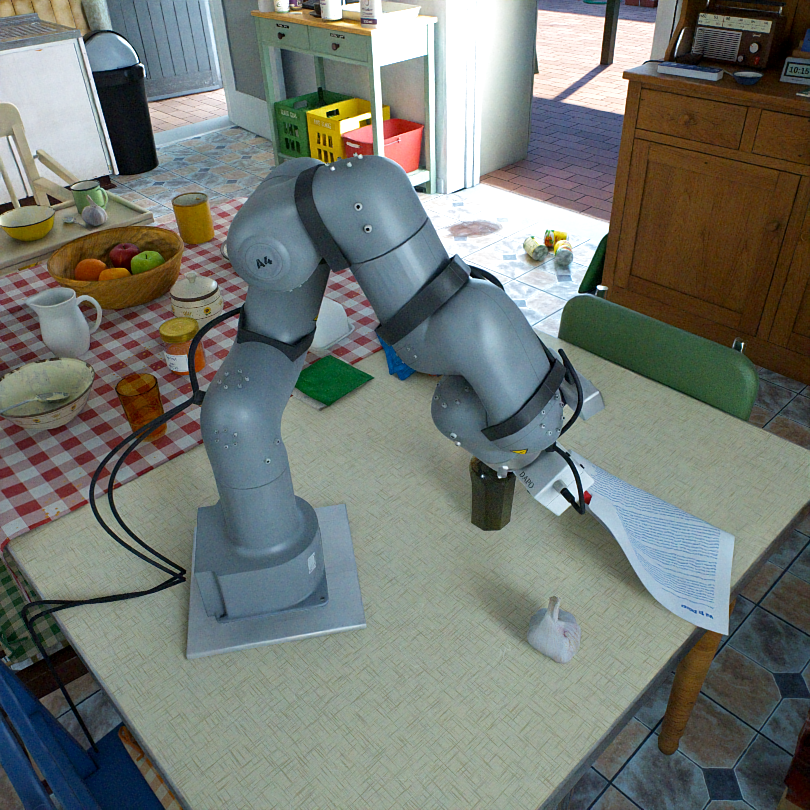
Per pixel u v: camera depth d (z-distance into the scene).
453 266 0.604
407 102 3.856
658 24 2.739
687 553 0.901
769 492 0.992
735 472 1.025
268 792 0.697
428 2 3.474
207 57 5.756
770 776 1.431
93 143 3.996
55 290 1.309
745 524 0.947
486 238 3.467
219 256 1.647
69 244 1.541
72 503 1.021
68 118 3.858
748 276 2.438
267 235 0.593
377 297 0.616
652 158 2.499
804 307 2.347
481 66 3.690
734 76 2.229
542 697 0.764
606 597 0.863
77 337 1.301
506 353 0.604
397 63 3.788
